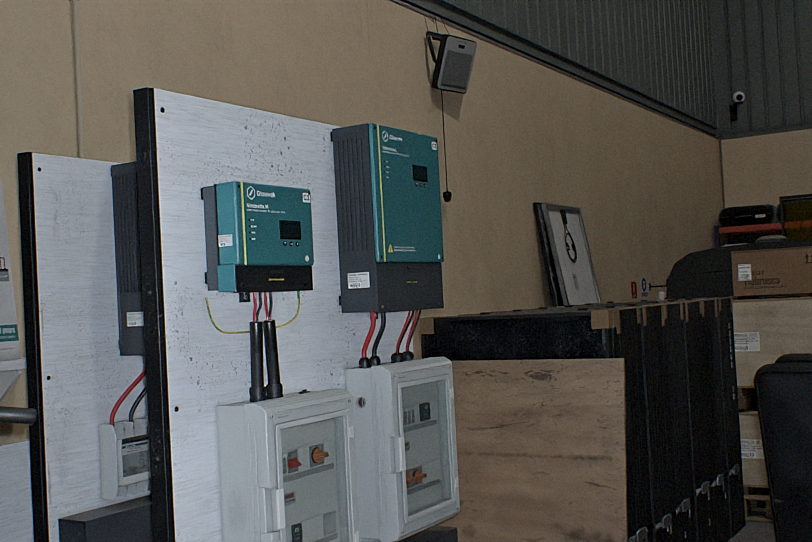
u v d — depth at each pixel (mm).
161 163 1920
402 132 2448
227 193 1960
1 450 2732
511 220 6725
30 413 1370
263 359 2144
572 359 3133
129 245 2625
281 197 2071
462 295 6068
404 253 2422
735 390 4386
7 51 3392
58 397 2487
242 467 1972
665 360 3551
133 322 2620
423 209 2513
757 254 5542
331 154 2404
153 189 1916
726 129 11673
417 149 2505
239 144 2118
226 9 4368
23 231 2481
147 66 3944
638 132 9159
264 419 1936
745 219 10950
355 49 5223
